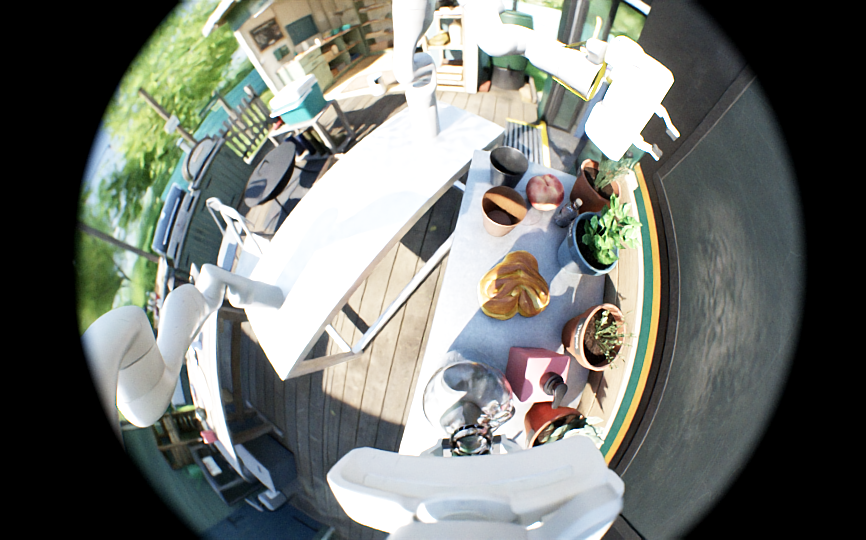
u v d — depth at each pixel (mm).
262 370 1163
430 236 1325
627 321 285
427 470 95
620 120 152
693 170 128
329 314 541
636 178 357
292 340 520
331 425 1040
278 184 1068
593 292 403
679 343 156
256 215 1568
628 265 320
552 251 436
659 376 177
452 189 1398
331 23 1352
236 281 352
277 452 796
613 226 283
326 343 1203
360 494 54
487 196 405
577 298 404
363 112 1762
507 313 378
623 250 346
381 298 1252
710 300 98
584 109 1275
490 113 1596
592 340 294
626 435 177
